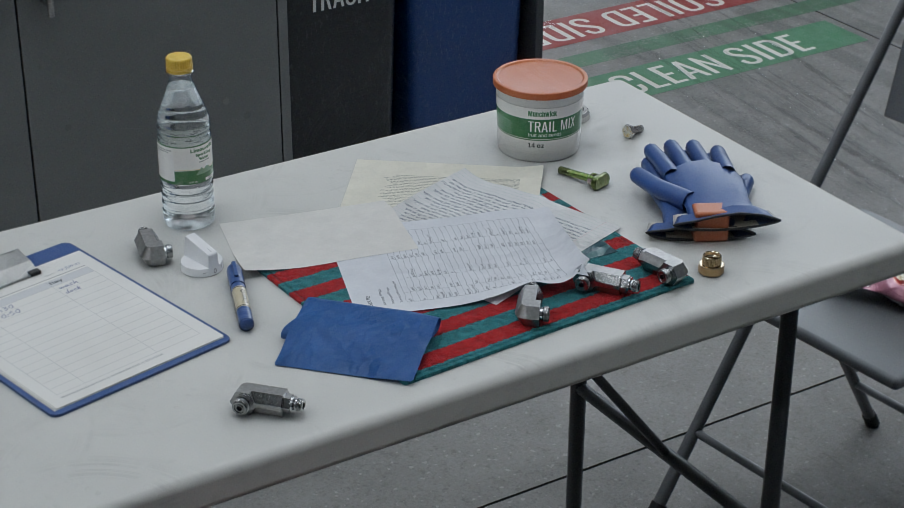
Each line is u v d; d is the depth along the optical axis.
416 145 2.512
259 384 1.925
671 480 2.997
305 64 3.752
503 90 2.436
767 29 4.973
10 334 2.054
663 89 4.605
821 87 4.623
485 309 2.110
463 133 2.548
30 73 3.221
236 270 2.154
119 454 1.857
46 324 2.074
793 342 2.349
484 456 3.183
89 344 2.036
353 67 3.818
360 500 3.068
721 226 2.257
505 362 2.016
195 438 1.883
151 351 2.023
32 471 1.830
